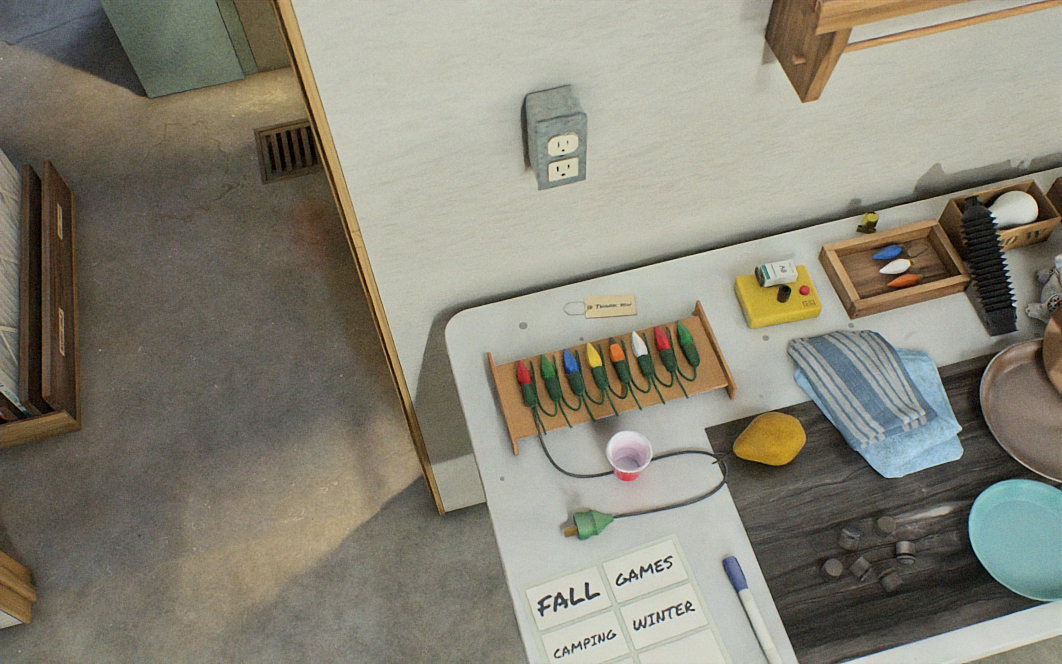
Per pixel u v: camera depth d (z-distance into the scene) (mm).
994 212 1328
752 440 1161
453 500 1914
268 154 2485
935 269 1330
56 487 2022
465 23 949
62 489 2019
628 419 1233
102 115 2573
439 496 1881
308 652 1830
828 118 1221
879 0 876
